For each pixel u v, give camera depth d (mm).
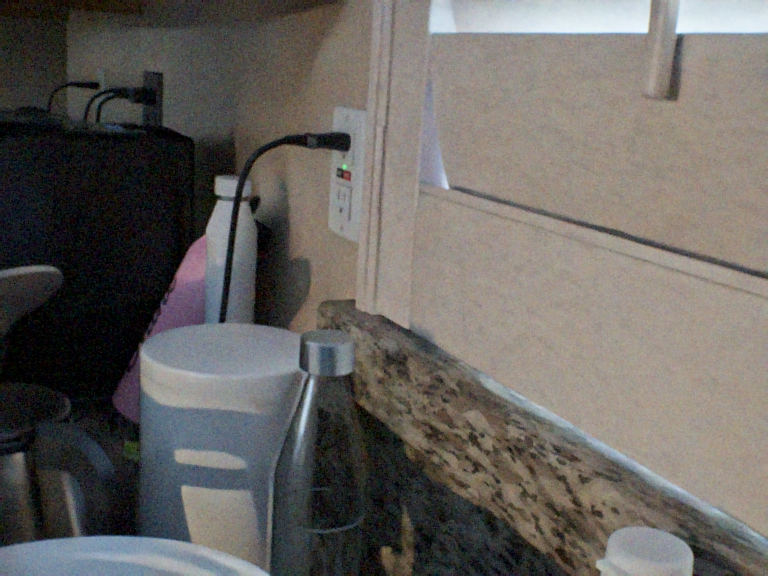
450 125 616
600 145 483
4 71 2169
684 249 451
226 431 631
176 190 1058
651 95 417
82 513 607
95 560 517
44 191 1002
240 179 777
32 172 992
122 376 1082
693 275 420
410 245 652
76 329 1049
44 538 577
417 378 601
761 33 380
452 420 564
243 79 1071
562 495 470
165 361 643
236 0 1081
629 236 486
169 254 1071
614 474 453
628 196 475
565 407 505
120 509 544
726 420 405
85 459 545
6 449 562
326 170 869
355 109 801
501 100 555
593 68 475
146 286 1069
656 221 462
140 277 1064
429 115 633
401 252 665
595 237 477
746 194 403
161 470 651
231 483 641
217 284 926
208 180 1214
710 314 410
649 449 448
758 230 403
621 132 465
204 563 507
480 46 566
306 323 931
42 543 514
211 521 646
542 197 546
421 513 685
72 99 2178
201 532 648
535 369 528
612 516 436
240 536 652
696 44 411
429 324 635
